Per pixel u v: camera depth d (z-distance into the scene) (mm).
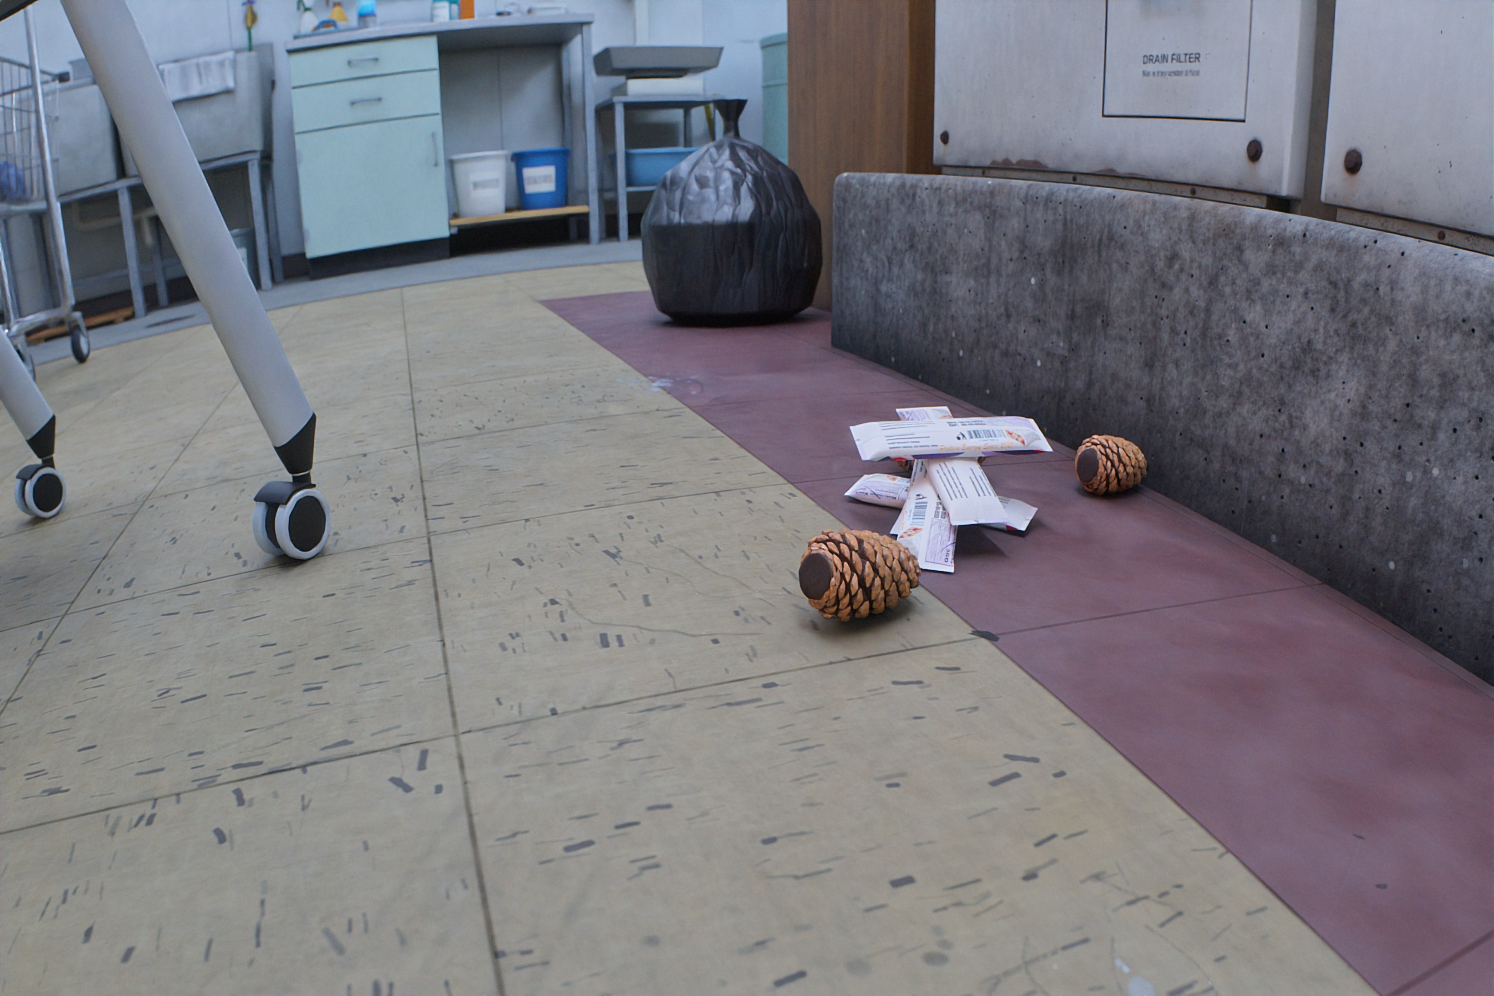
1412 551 553
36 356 2652
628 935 353
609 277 2428
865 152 1463
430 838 402
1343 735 459
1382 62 565
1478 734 459
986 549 671
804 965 338
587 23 3328
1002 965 334
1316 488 627
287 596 634
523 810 418
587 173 3629
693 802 421
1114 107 875
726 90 4130
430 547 698
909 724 472
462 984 332
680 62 3563
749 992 328
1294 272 599
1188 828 397
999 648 540
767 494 775
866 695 496
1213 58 730
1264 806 408
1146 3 784
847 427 963
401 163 3352
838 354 1332
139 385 1610
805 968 337
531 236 4183
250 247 3400
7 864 386
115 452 1111
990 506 649
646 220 1536
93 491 948
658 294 1555
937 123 1200
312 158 3223
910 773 436
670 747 458
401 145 3319
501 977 335
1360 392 567
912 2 1232
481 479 840
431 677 524
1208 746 451
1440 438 512
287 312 2432
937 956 340
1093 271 816
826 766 442
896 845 393
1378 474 568
